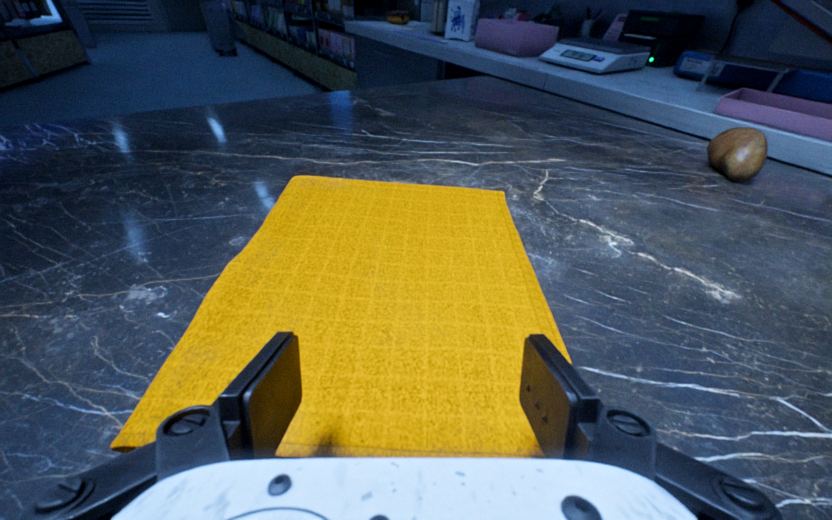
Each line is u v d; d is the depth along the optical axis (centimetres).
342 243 25.1
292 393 11.6
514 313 20.8
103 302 21.2
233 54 500.9
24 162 34.6
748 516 6.3
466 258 24.9
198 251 25.6
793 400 19.0
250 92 349.7
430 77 115.4
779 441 17.1
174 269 23.9
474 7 108.8
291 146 42.4
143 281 22.8
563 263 27.4
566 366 9.9
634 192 38.6
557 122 58.2
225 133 44.3
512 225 28.9
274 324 19.2
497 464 5.9
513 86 78.4
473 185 37.3
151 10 600.7
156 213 29.1
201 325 18.3
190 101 313.3
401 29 129.4
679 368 20.2
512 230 28.2
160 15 611.4
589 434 8.3
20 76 310.9
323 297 21.1
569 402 8.7
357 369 17.2
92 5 556.7
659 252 29.5
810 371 20.6
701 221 34.4
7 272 22.6
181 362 16.7
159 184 33.0
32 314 20.1
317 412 15.4
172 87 345.1
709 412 18.1
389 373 17.1
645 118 65.1
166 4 609.5
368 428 15.0
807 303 25.6
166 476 6.3
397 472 5.6
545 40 94.7
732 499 6.5
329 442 14.6
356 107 57.3
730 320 23.6
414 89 69.8
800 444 17.1
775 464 16.2
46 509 6.0
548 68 82.4
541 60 91.8
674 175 43.3
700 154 50.2
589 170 42.7
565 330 21.9
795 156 50.8
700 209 36.4
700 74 80.5
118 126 43.8
